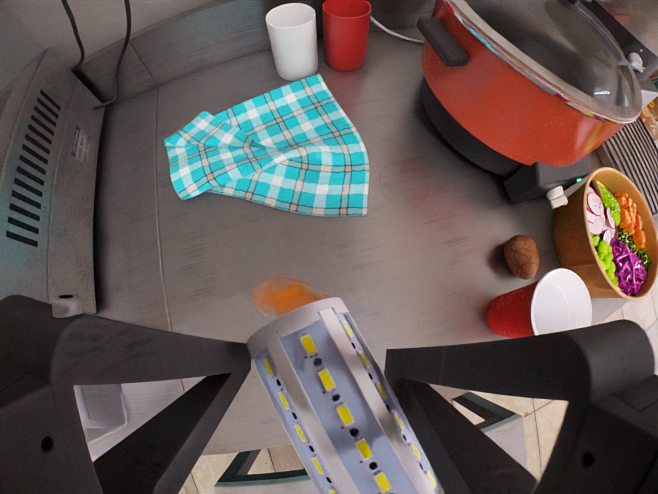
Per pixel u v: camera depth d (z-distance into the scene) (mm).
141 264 341
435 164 356
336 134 371
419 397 71
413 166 356
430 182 350
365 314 315
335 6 337
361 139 369
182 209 357
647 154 350
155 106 407
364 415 69
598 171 265
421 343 304
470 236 331
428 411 65
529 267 282
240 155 362
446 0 199
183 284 332
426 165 356
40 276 229
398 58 407
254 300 324
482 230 332
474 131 274
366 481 61
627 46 222
